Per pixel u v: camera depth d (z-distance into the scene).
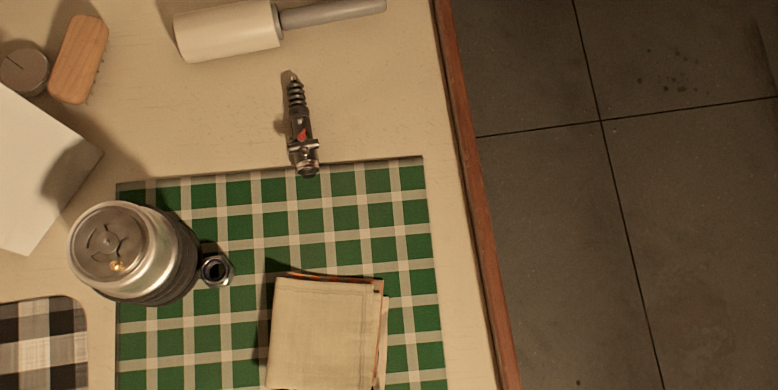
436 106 0.677
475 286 0.635
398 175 0.656
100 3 0.700
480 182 0.634
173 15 0.698
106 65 0.683
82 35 0.654
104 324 0.622
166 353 0.614
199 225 0.643
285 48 0.690
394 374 0.612
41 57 0.667
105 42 0.669
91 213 0.526
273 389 0.608
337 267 0.635
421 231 0.643
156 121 0.670
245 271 0.633
